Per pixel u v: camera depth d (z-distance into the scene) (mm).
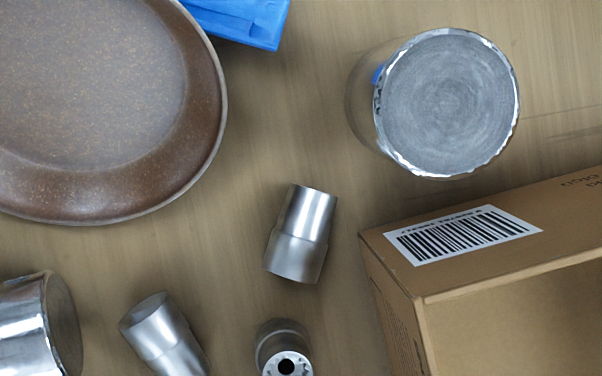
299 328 417
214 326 424
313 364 432
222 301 422
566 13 414
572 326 437
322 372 433
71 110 379
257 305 424
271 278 422
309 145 413
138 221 412
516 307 432
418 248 360
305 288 425
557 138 424
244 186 414
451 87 298
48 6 343
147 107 381
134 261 415
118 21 350
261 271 421
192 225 415
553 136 423
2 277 411
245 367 429
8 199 392
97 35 354
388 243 382
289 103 409
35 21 347
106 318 418
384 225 420
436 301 295
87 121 384
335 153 415
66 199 402
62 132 387
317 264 396
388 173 419
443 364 434
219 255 418
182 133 389
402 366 378
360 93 327
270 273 422
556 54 417
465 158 302
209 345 425
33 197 398
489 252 326
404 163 302
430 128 300
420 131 299
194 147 386
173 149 393
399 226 410
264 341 405
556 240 318
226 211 415
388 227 414
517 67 416
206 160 380
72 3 343
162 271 417
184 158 391
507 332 434
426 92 297
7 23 347
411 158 301
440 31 295
